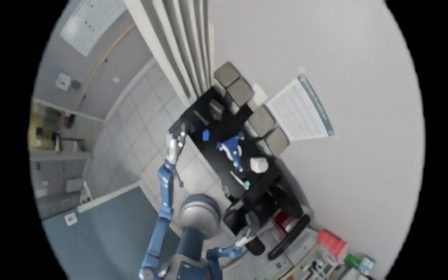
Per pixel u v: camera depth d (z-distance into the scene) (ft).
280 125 1.791
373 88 0.262
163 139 5.023
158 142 4.991
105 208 1.884
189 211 4.076
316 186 1.713
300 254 2.650
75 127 4.036
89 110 2.815
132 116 4.898
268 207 3.243
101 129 4.574
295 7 0.441
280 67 1.046
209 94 2.291
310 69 0.744
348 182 0.868
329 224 1.783
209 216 4.136
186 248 2.822
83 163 3.558
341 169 0.940
